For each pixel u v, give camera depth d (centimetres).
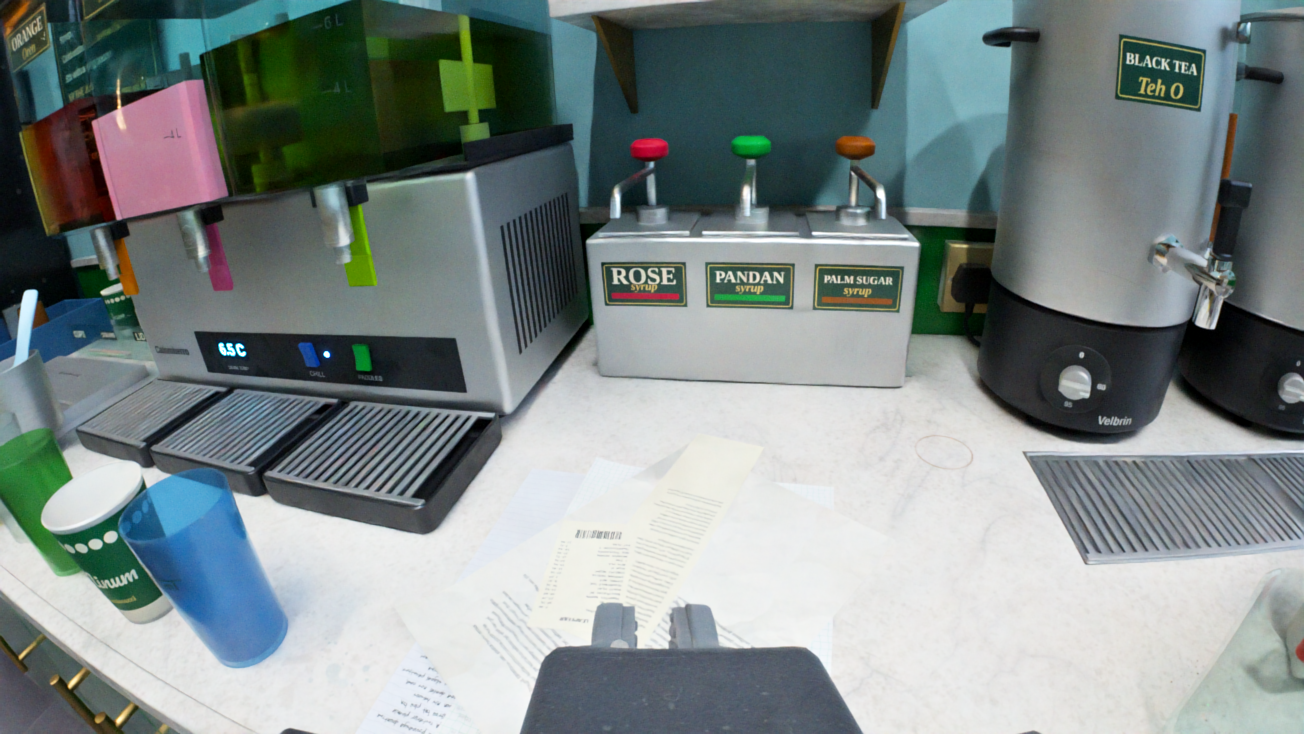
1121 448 44.5
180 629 32.5
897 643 30.7
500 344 52.8
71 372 74.5
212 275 50.9
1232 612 25.9
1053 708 24.4
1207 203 34.5
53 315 99.5
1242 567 28.8
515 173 53.8
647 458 51.2
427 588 37.6
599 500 45.7
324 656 31.7
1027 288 46.2
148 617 32.3
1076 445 46.0
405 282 51.5
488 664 31.4
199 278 58.1
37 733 86.7
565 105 71.2
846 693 28.1
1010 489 42.0
